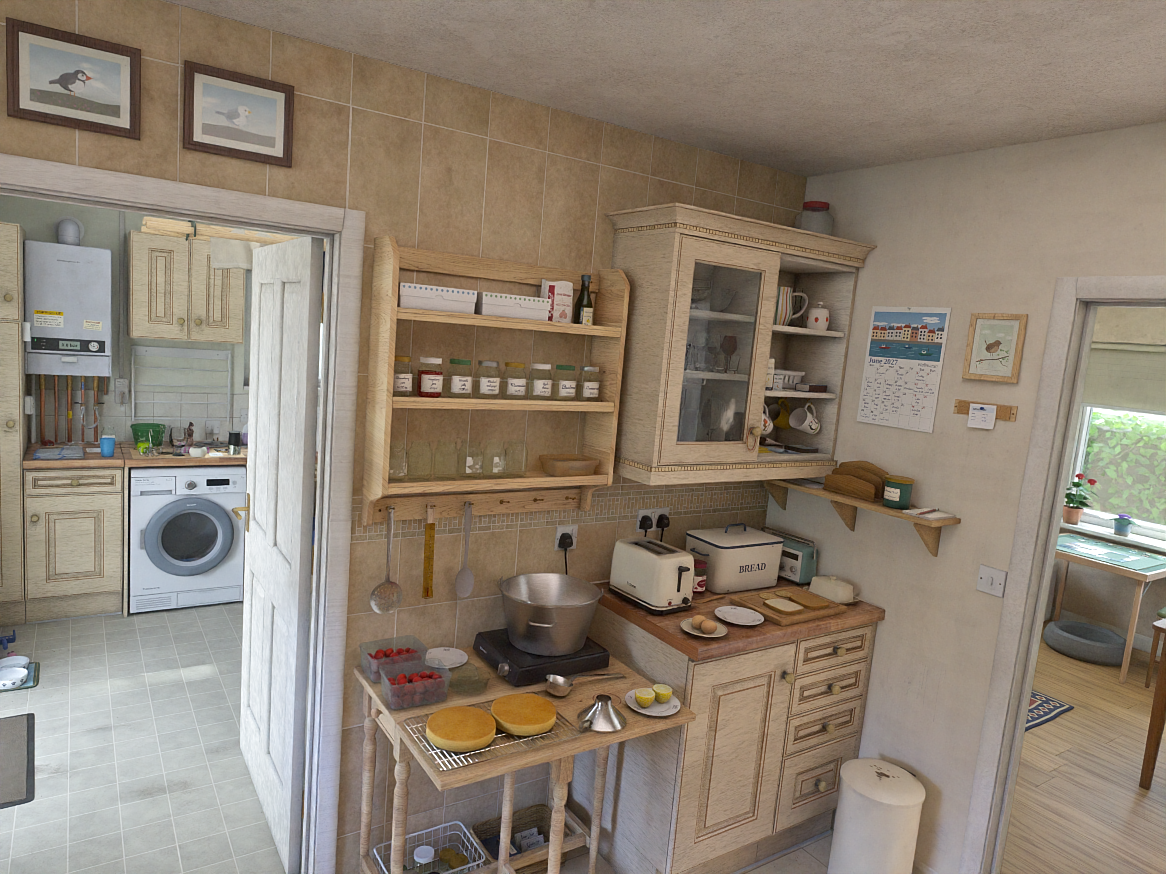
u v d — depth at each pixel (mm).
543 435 2531
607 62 1936
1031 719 3954
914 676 2631
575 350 2547
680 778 2307
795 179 2977
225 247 3753
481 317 2162
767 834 2583
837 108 2143
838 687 2616
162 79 1800
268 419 2661
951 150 2466
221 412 4941
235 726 3276
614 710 2069
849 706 2728
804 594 2709
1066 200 2224
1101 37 1557
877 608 2726
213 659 3875
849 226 2846
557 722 2058
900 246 2671
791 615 2521
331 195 2047
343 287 2090
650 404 2396
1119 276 2099
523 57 1951
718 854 2458
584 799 2735
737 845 2504
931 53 1709
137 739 3118
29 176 1683
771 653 2445
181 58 1813
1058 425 2245
